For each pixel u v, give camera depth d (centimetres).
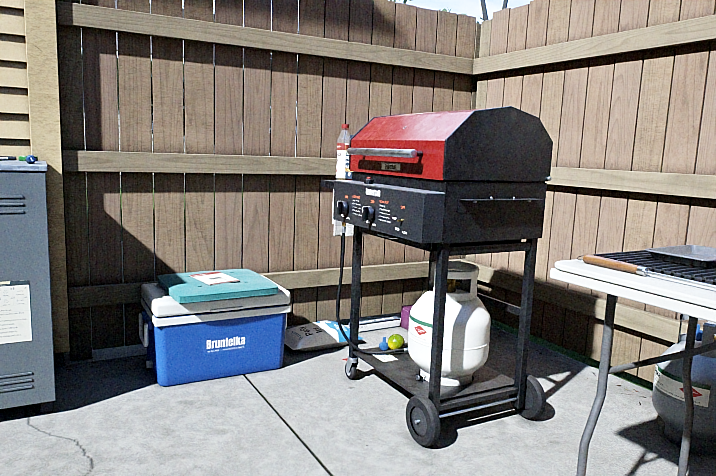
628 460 191.0
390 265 329.4
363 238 324.0
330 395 232.9
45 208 195.6
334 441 196.3
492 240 195.2
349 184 221.7
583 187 271.4
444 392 206.4
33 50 228.3
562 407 229.8
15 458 178.5
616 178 255.4
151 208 265.4
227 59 271.7
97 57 245.5
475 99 345.4
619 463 188.9
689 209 231.7
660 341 244.4
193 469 176.2
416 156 190.1
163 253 271.1
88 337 260.7
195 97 267.3
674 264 132.6
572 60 275.4
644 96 246.3
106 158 249.4
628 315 252.9
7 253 192.2
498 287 330.4
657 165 242.4
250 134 282.4
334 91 300.5
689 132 229.8
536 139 196.9
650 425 217.0
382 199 200.7
